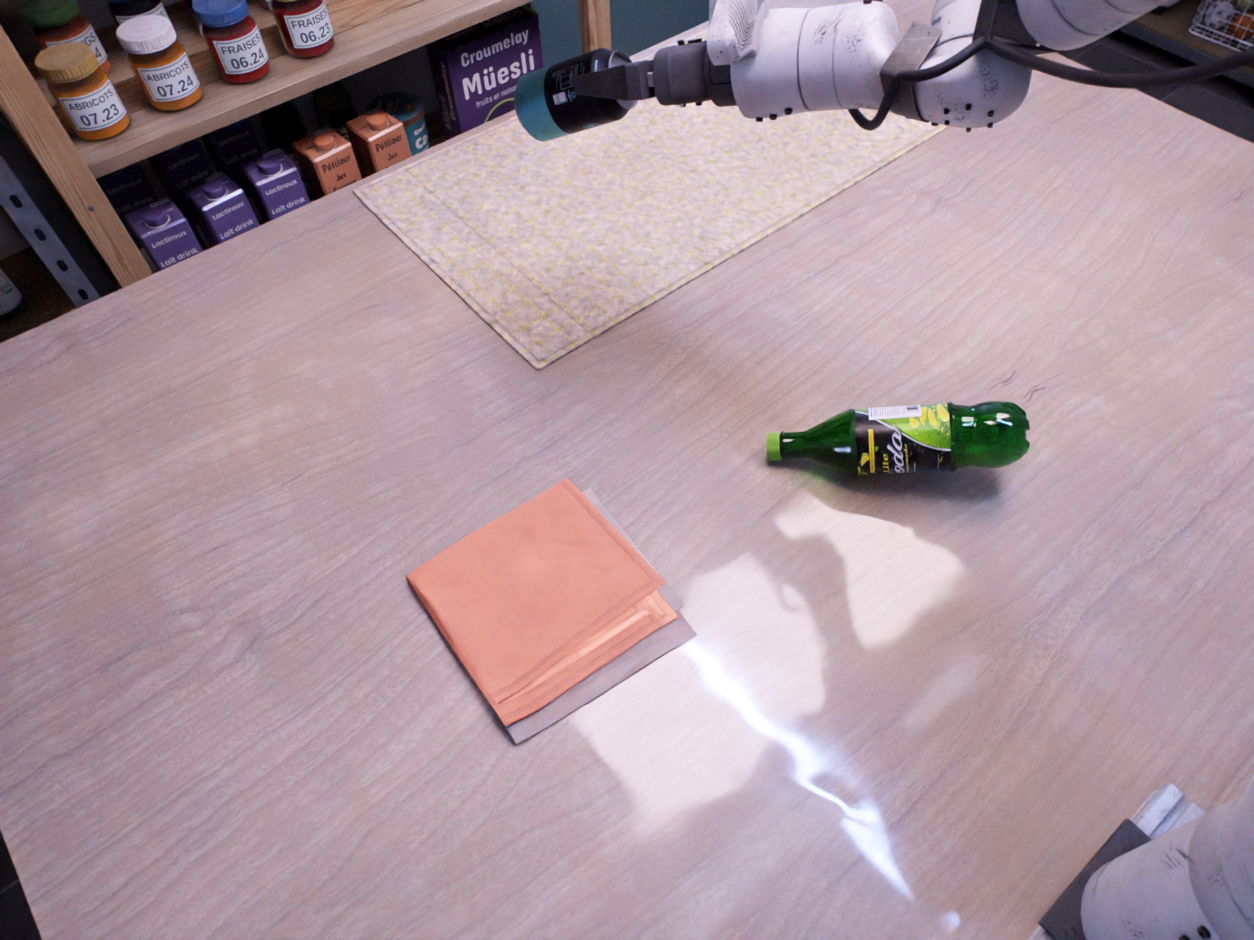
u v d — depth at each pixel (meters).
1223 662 0.713
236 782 0.669
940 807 0.650
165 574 0.777
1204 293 0.964
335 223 1.058
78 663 0.729
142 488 0.832
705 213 1.053
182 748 0.685
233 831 0.648
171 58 1.131
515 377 0.908
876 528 0.793
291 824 0.651
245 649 0.734
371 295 0.983
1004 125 1.154
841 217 1.050
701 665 0.719
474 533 0.786
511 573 0.762
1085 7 0.485
